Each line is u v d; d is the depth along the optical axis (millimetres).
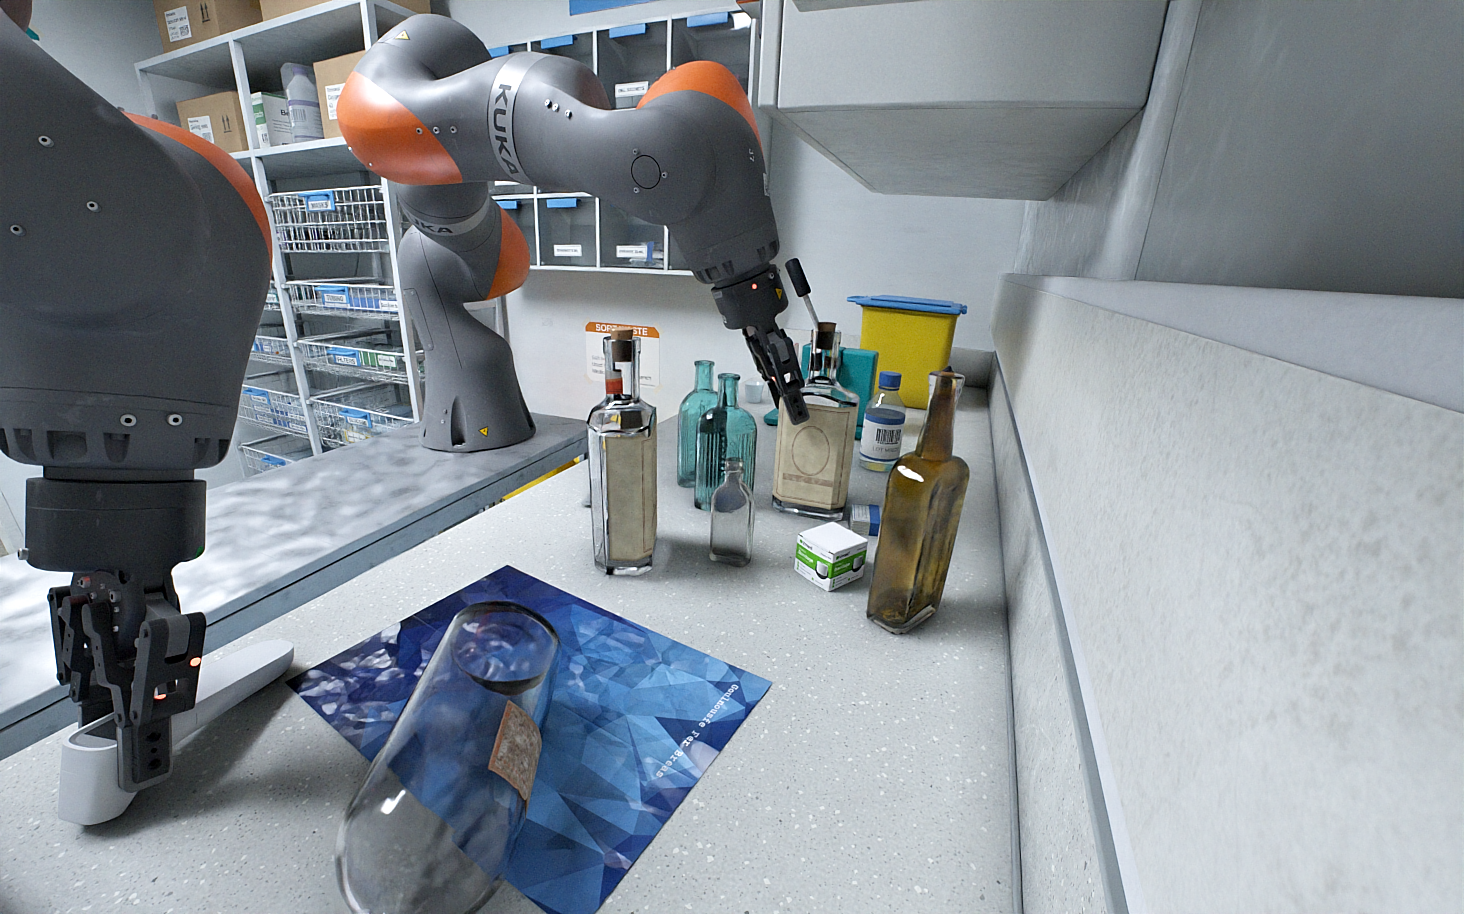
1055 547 268
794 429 645
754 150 501
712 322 1728
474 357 1035
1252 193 192
